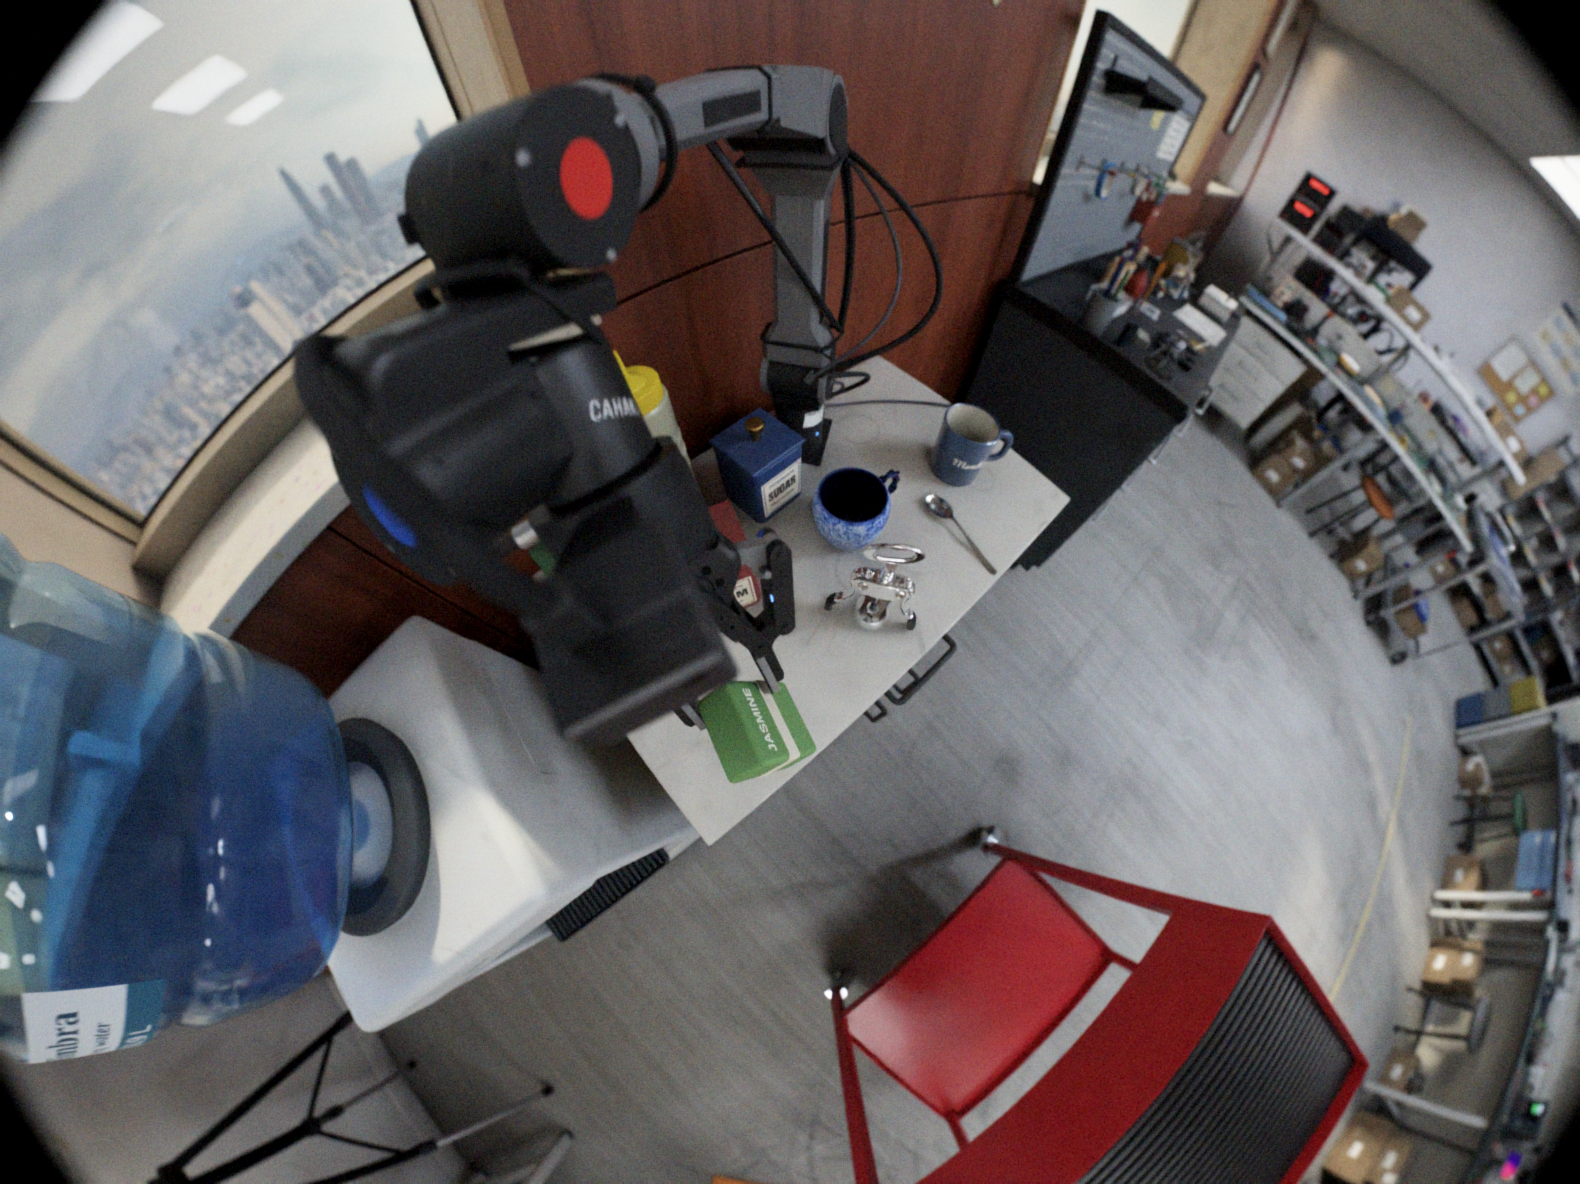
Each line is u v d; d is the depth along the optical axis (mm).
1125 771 1152
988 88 327
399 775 256
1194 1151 163
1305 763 1099
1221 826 1050
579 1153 677
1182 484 1621
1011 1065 669
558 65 144
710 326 446
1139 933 946
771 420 461
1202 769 1134
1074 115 371
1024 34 258
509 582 58
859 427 595
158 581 205
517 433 101
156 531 185
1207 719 1201
